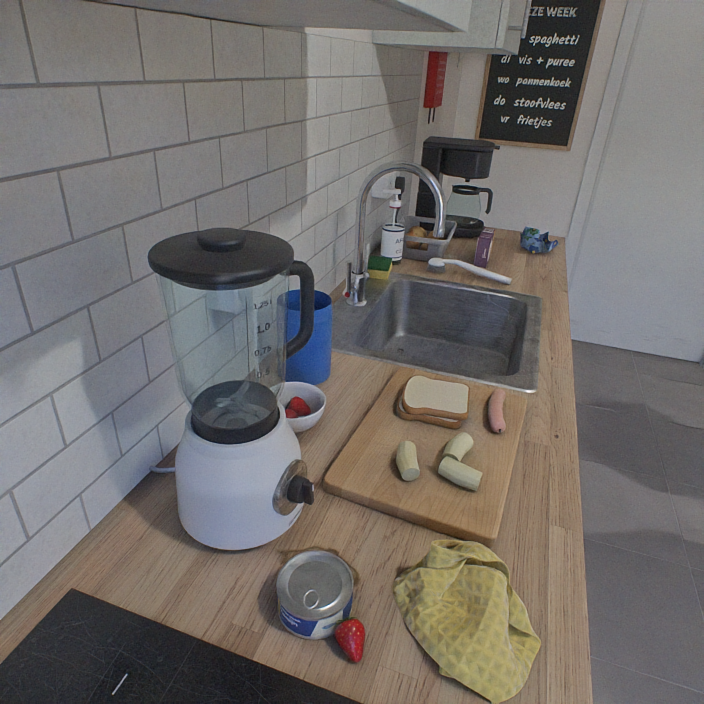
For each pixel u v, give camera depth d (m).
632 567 1.755
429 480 0.750
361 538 0.680
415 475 0.743
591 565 1.755
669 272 2.863
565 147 2.679
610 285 2.996
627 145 2.658
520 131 2.720
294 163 1.023
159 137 0.646
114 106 0.568
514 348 1.380
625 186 2.745
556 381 1.048
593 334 3.158
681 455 2.289
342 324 1.222
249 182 0.874
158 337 0.724
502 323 1.458
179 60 0.652
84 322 0.590
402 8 0.459
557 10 2.439
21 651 0.526
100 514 0.682
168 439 0.797
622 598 1.649
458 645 0.528
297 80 0.964
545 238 1.762
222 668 0.522
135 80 0.590
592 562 1.766
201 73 0.698
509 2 1.192
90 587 0.600
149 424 0.744
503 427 0.843
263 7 0.507
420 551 0.667
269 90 0.876
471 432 0.853
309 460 0.808
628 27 2.386
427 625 0.556
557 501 0.755
